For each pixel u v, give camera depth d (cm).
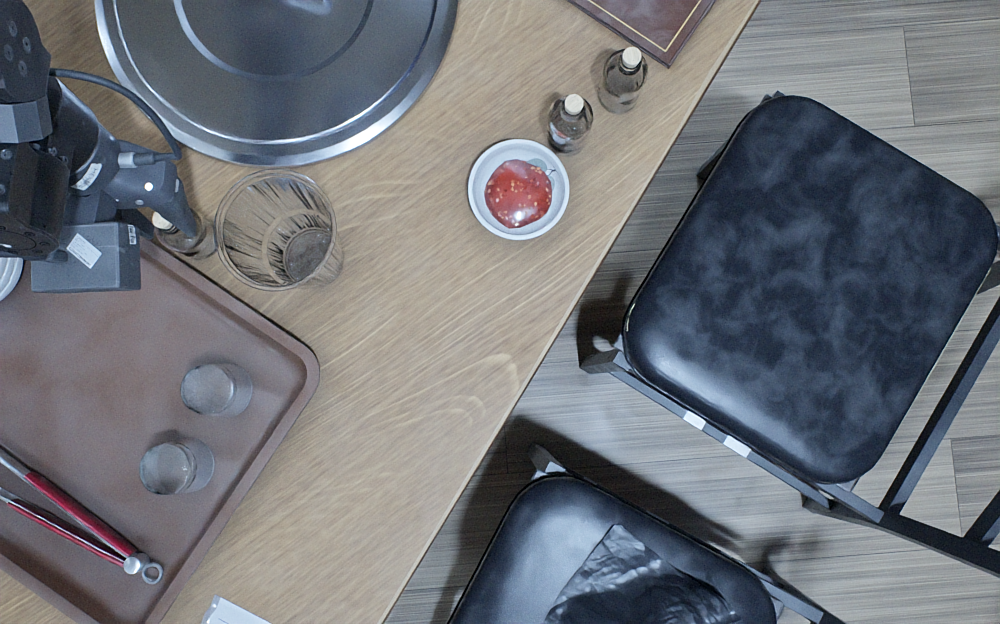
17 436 84.2
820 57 162.1
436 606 154.6
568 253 85.7
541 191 85.2
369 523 83.8
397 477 84.1
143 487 83.8
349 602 83.2
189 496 83.7
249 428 84.2
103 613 82.1
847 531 155.5
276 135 85.5
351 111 85.6
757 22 162.7
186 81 85.8
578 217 86.0
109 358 84.8
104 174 64.8
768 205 113.3
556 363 157.9
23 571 81.3
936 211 113.2
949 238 112.9
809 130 114.0
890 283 112.6
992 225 113.4
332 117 85.6
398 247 85.8
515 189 84.9
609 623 105.5
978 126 161.1
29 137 54.6
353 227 86.0
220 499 83.4
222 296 83.3
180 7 86.4
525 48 87.3
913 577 154.8
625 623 104.7
